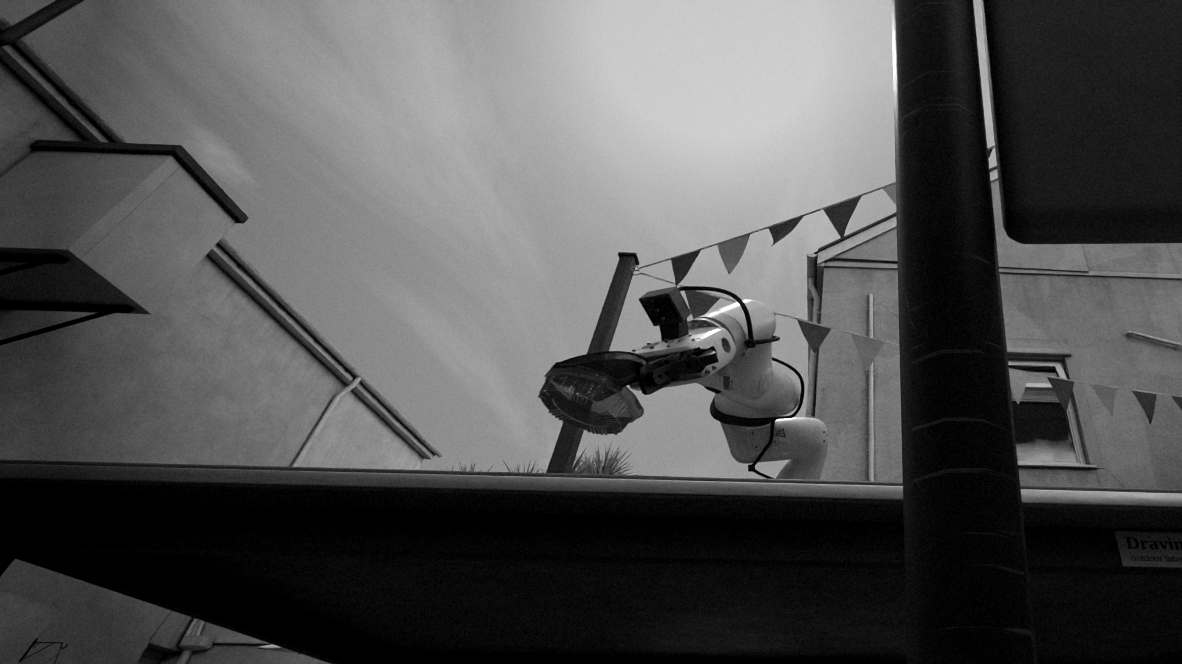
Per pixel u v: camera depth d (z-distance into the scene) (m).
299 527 0.527
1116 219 0.142
